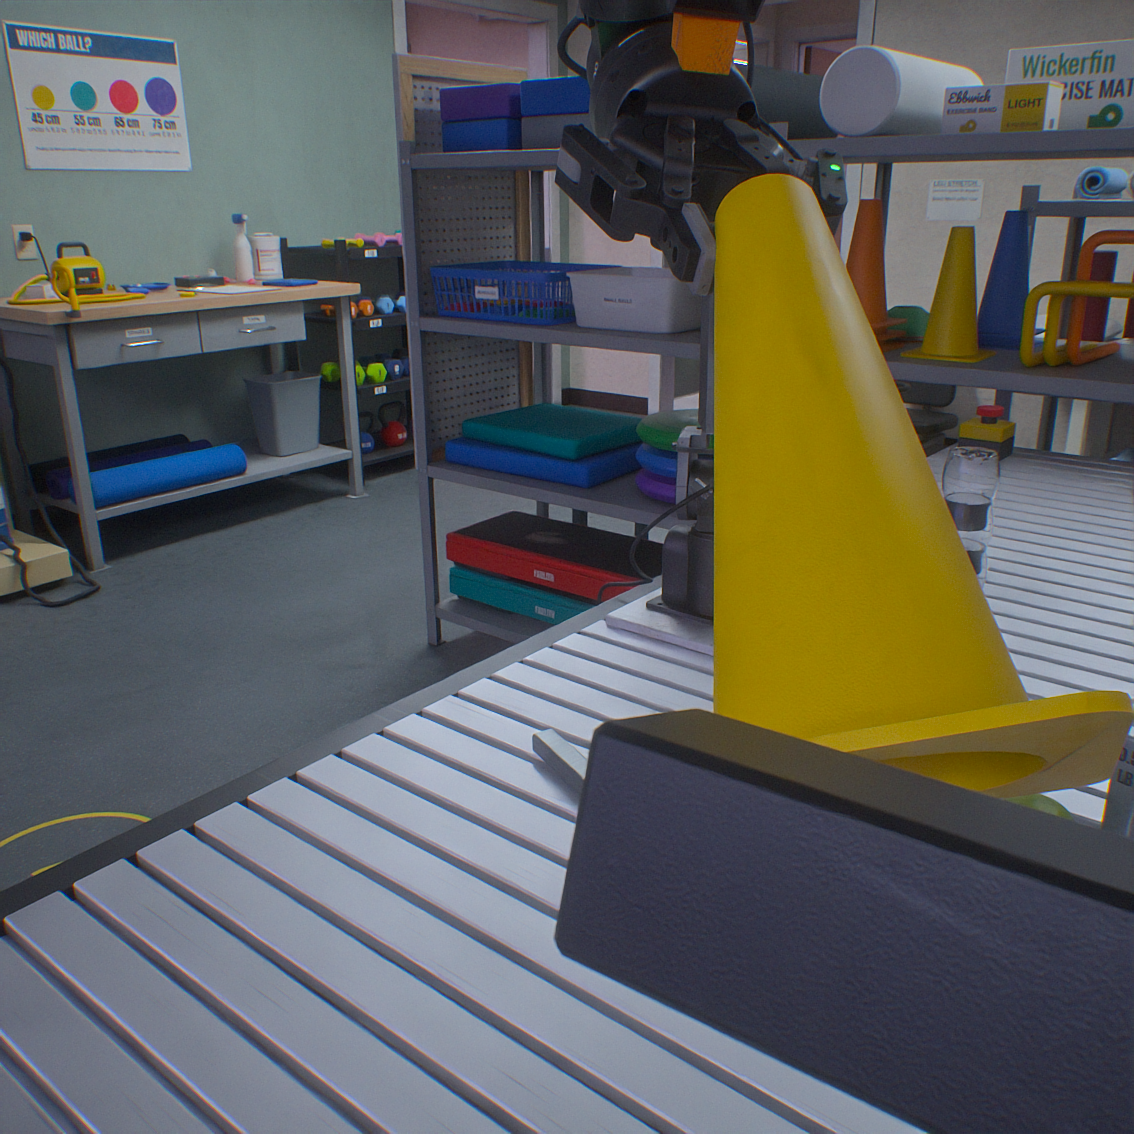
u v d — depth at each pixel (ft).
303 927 2.032
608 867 0.383
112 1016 1.821
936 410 16.063
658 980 0.369
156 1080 1.690
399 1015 1.813
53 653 9.511
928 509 1.077
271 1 13.813
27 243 12.031
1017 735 0.881
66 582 11.253
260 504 14.032
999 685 0.985
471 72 8.684
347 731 2.792
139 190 12.946
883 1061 0.325
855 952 0.332
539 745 2.613
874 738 0.875
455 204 8.930
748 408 1.165
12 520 11.575
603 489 8.252
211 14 13.208
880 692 0.956
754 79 6.546
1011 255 6.602
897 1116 0.325
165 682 8.930
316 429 14.102
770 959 0.347
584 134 1.494
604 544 9.034
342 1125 1.600
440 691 3.012
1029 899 0.305
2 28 11.395
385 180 15.880
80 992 1.890
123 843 2.317
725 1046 1.743
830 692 0.971
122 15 12.358
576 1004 1.835
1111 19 13.327
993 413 5.452
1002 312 6.679
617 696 2.990
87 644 9.696
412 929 2.025
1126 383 5.488
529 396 10.101
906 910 0.324
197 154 13.442
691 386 22.289
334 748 2.707
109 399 13.192
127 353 11.292
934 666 0.967
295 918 2.058
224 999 1.853
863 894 0.331
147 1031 1.782
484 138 8.057
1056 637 3.321
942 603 1.008
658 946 0.370
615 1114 1.616
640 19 1.680
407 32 20.586
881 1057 0.326
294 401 13.689
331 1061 1.718
